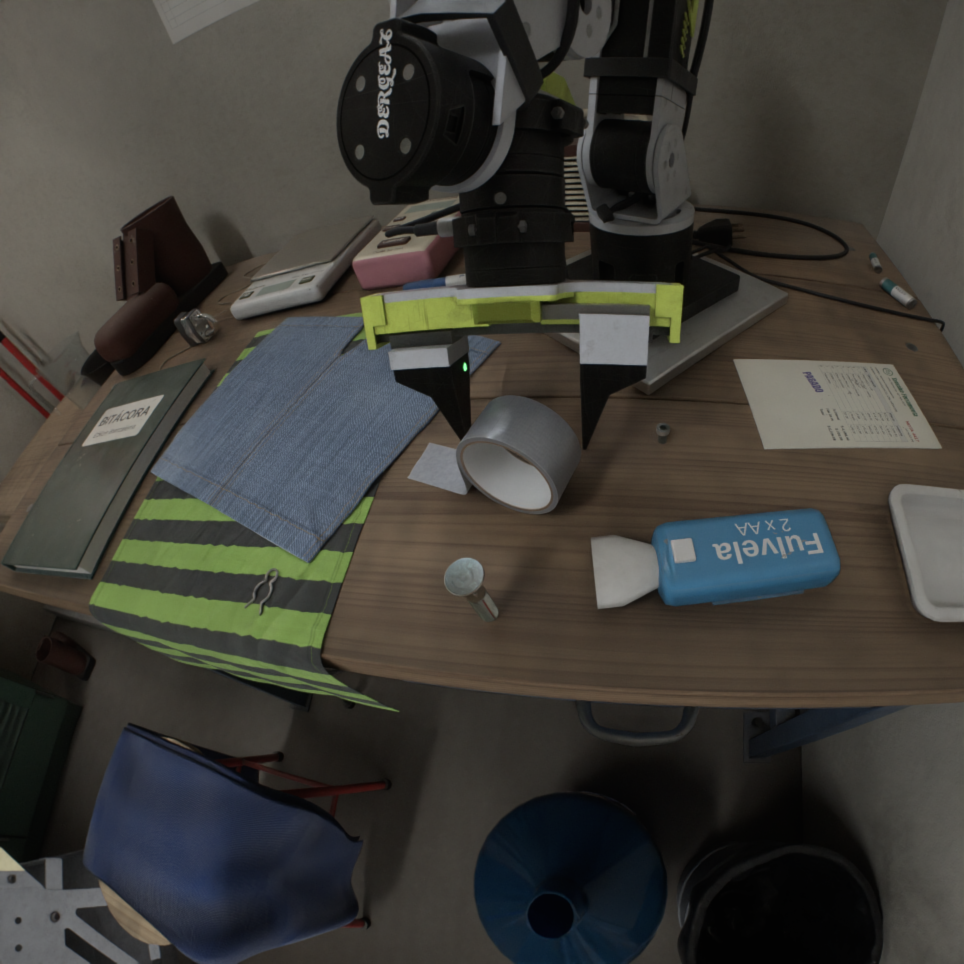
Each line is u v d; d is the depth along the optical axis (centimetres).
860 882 46.6
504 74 12.6
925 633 24.6
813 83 40.3
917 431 32.5
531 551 28.9
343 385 38.5
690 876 67.6
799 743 65.9
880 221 55.0
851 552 27.6
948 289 42.4
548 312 22.7
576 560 28.4
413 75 11.1
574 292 22.9
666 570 24.9
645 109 24.8
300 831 55.9
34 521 32.0
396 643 26.2
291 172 52.5
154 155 44.6
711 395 35.1
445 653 25.8
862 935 45.4
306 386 39.2
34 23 22.4
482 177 16.4
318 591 28.2
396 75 11.3
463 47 12.9
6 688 69.6
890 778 53.0
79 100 33.2
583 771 89.6
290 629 26.6
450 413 27.1
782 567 24.4
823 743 77.4
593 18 14.2
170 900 38.2
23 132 33.6
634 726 93.7
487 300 21.4
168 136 42.6
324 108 44.7
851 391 34.9
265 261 61.0
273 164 50.8
